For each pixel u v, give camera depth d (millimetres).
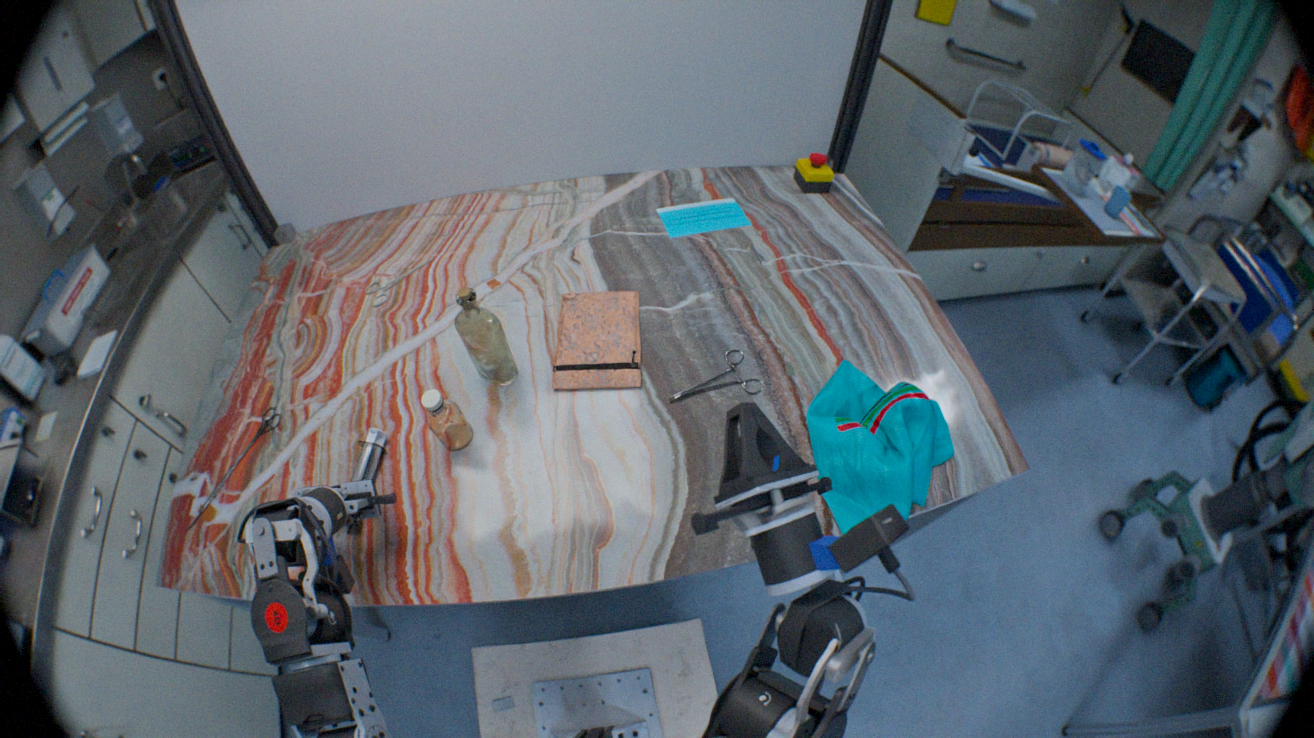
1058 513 1340
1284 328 1296
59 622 255
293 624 266
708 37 770
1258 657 715
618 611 1186
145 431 632
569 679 692
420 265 798
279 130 678
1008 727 912
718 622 1176
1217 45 760
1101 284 2146
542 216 895
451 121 801
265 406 604
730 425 371
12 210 356
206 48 474
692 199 943
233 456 544
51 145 448
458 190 934
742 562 522
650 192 953
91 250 606
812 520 321
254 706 714
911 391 587
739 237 873
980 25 1621
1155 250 1809
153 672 446
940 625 1143
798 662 294
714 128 943
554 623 1154
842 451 580
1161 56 1233
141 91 817
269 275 792
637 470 589
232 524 480
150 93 868
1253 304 1171
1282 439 597
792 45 801
